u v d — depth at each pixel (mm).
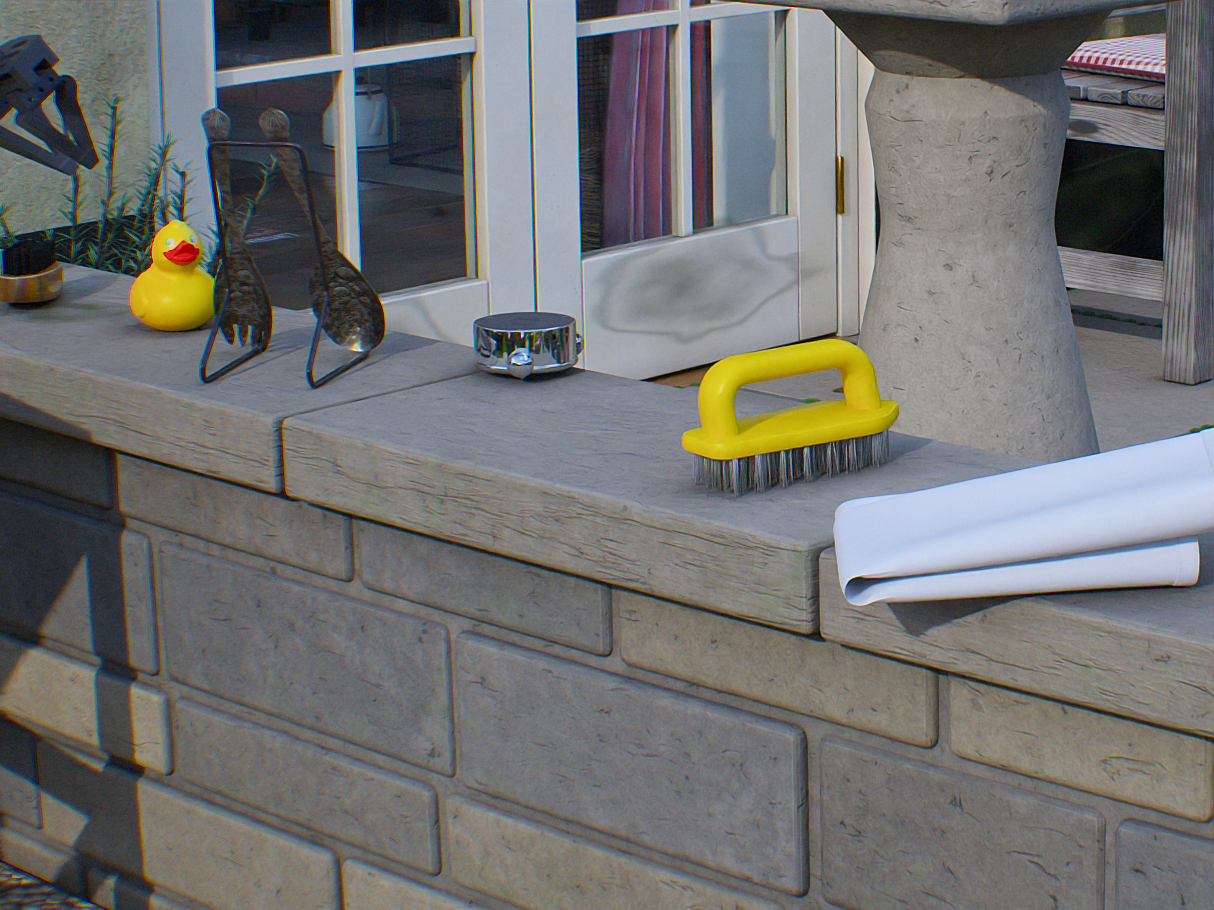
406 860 2264
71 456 2461
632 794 2093
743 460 2031
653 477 2075
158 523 2397
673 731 2058
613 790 2105
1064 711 1848
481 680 2173
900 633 1884
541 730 2141
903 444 2161
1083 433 2631
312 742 2326
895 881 1960
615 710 2091
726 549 1965
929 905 1945
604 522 2032
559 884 2161
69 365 2398
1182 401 4679
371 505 2180
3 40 3761
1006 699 1875
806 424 2064
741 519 1976
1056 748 1856
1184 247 4741
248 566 2340
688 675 2043
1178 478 1810
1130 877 1834
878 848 1965
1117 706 1788
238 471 2272
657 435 2185
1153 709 1772
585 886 2144
